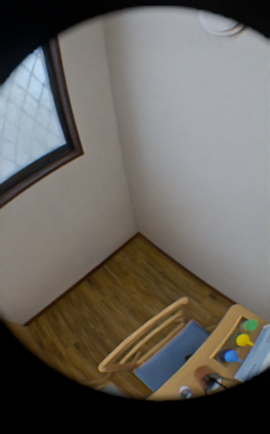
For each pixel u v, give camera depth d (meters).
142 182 1.037
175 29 0.347
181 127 0.603
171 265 1.396
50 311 1.053
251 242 0.664
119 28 0.447
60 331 0.942
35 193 0.691
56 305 1.101
